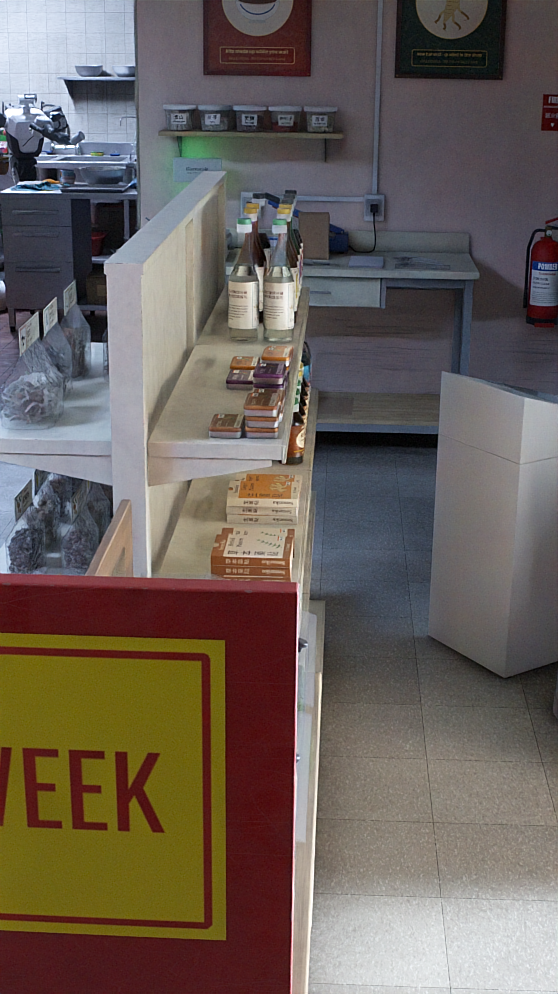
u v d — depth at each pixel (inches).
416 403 247.34
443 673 158.82
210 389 107.99
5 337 329.93
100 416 100.04
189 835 30.96
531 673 159.04
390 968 108.08
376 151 240.49
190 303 121.52
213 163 237.93
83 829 31.04
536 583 155.40
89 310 362.97
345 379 254.99
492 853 123.68
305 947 67.72
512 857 123.09
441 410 158.41
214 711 29.89
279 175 243.26
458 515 159.05
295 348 122.44
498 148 239.93
